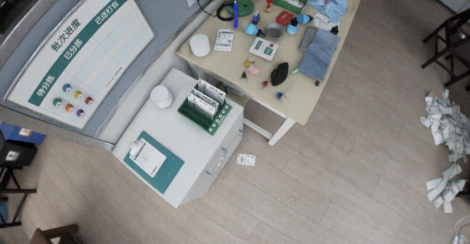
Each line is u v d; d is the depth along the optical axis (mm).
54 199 1383
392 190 1271
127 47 574
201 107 772
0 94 281
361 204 1267
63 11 333
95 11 401
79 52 425
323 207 1289
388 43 1691
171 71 878
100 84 552
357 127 1449
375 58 1638
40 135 1511
